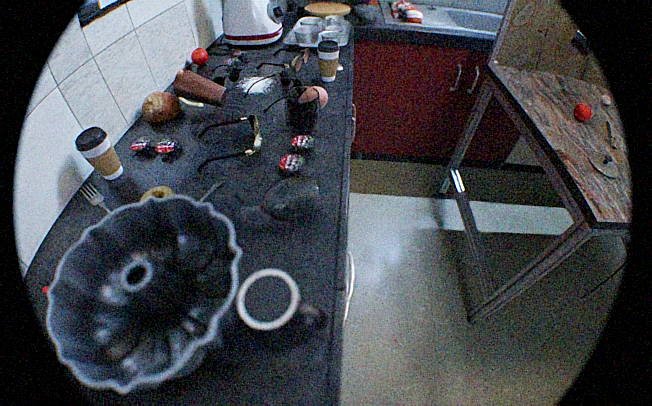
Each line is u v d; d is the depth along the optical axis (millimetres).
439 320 1159
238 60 895
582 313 1131
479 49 1190
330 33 1017
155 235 419
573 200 626
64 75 455
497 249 1386
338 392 312
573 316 1128
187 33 883
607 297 1164
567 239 649
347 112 707
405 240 1430
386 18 1259
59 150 474
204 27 987
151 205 394
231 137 639
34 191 421
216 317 276
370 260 1355
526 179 1730
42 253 428
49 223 460
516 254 1364
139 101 700
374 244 1415
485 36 1166
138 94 692
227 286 391
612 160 626
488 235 1445
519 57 1024
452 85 1366
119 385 228
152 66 733
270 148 611
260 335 297
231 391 311
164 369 316
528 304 1186
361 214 1544
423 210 1561
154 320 331
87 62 511
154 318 330
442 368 1031
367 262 1348
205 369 326
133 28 631
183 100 732
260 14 938
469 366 1030
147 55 704
